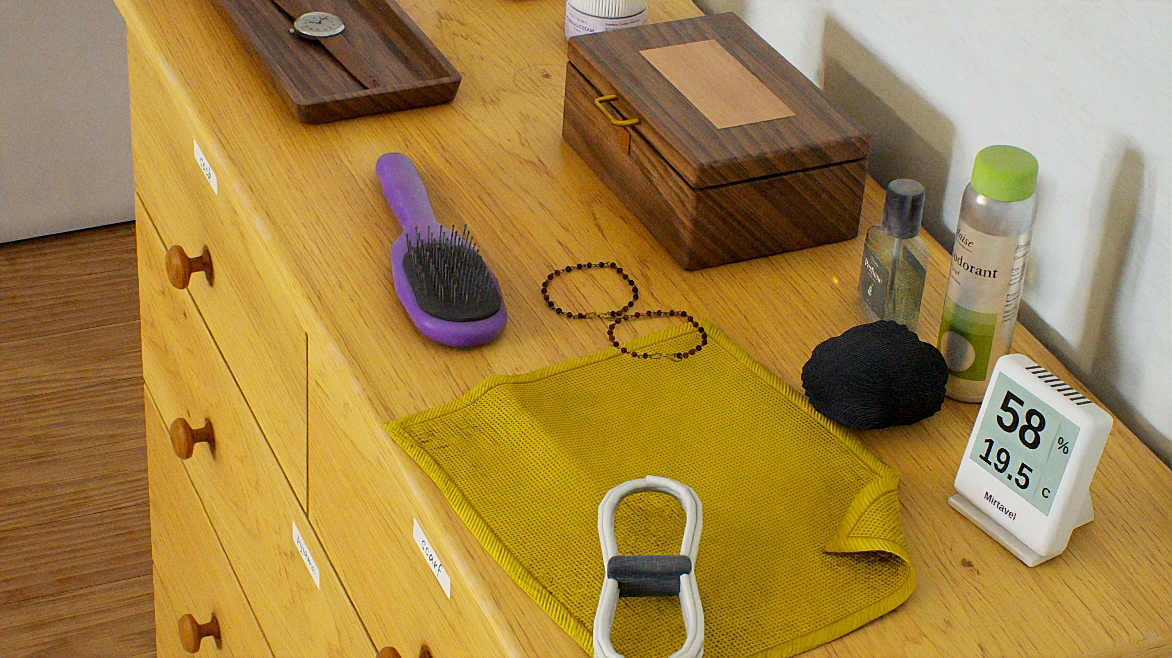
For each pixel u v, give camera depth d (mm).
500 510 1344
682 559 1273
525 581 1292
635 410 1436
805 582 1307
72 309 3153
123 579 2696
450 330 1470
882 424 1420
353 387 1443
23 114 3175
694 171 1532
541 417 1414
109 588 2681
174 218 1898
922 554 1336
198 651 2116
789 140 1565
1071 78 1482
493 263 1569
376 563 1512
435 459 1380
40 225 3276
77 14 3132
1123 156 1445
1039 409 1316
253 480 1797
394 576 1478
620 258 1584
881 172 1726
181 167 1842
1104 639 1284
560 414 1425
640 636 1260
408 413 1420
